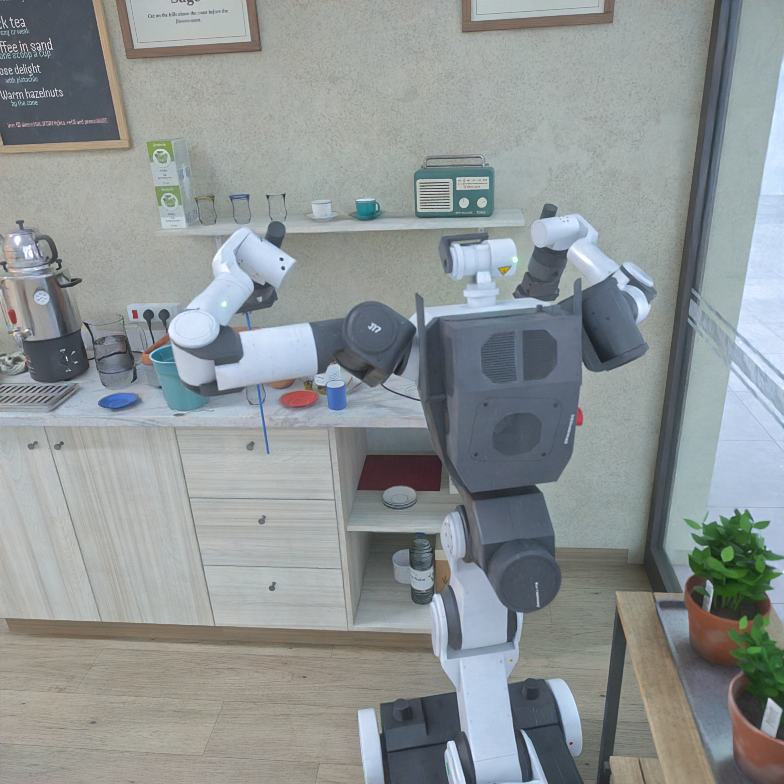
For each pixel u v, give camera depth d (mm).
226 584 2197
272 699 2127
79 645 2380
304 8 1951
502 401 1061
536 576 1116
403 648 2292
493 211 2080
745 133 1967
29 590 2299
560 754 1717
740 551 1169
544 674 2163
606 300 1198
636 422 2380
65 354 2170
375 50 1977
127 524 2136
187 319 1096
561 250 1655
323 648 2310
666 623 1310
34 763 1963
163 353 1984
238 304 1213
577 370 1060
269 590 2189
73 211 2273
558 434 1109
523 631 2335
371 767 1738
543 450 1120
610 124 1994
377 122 2058
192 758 1952
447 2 1908
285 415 1893
